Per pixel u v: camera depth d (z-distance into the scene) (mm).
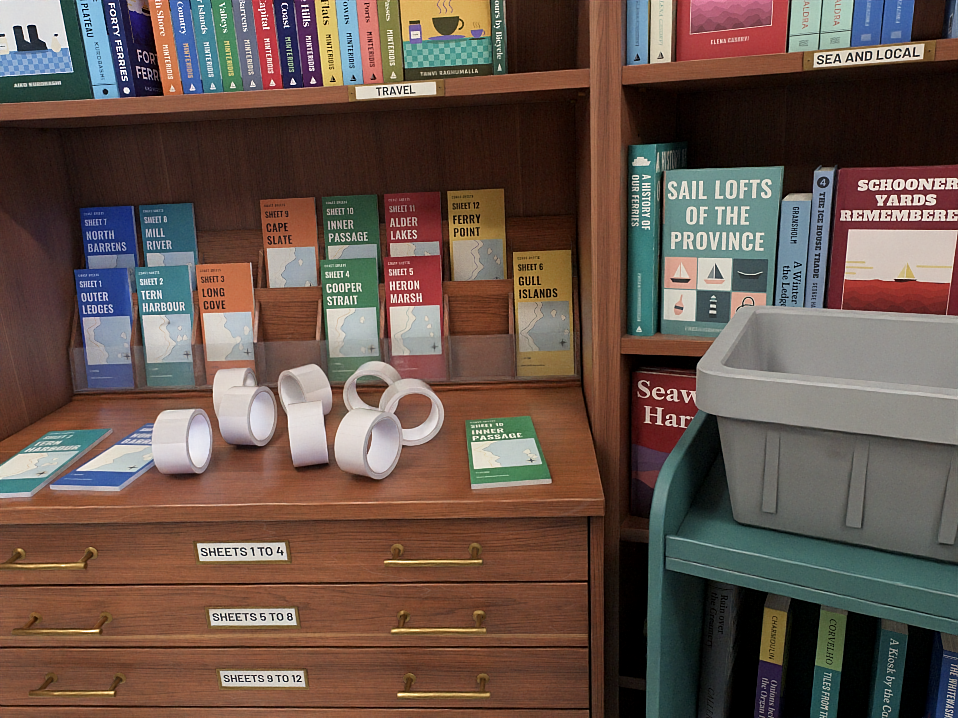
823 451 644
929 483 614
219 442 1169
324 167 1394
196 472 1038
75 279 1413
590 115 1009
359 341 1361
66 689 1083
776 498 683
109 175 1423
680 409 1127
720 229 1027
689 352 1068
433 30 1042
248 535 989
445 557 980
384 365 1226
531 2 1290
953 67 986
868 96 1158
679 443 737
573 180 1372
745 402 643
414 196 1385
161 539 999
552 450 1075
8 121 1112
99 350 1431
